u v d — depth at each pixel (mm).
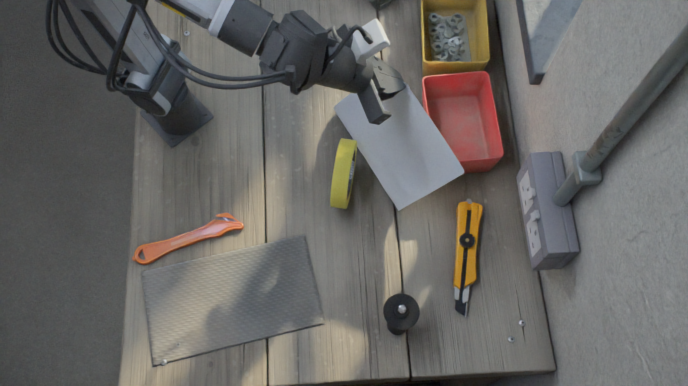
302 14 841
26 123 2198
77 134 2184
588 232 874
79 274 2020
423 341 1051
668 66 609
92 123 2198
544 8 1052
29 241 2057
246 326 1058
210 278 1086
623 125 708
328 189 1143
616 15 761
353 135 1142
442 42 1231
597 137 827
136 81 1007
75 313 1978
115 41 949
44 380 1913
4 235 2064
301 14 841
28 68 2270
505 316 1064
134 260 1094
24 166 2145
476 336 1053
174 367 1039
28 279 2015
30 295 1998
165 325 1059
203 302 1072
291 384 1029
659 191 683
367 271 1091
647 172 705
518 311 1067
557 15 1048
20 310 1983
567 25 1041
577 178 823
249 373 1035
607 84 791
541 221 920
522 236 1112
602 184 820
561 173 942
